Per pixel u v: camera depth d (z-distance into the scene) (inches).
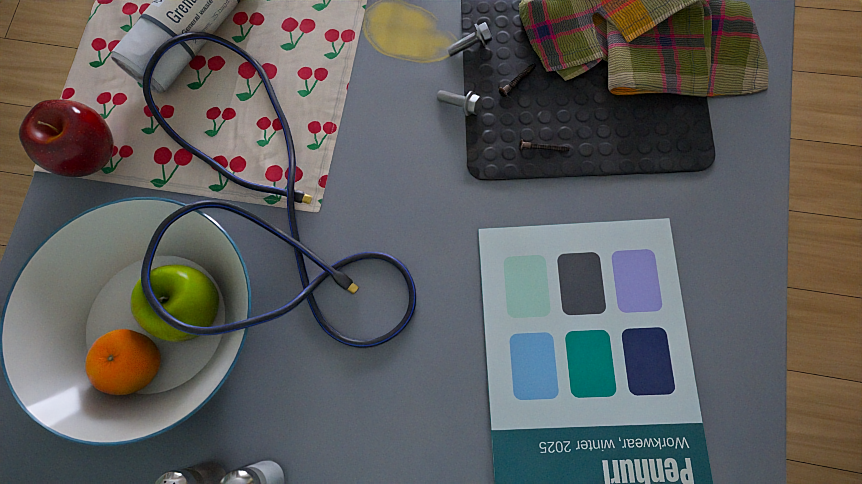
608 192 25.75
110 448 23.93
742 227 25.04
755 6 27.79
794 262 53.70
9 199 59.19
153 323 22.38
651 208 25.46
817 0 60.60
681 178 25.75
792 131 57.03
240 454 23.61
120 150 27.41
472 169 26.19
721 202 25.38
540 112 26.76
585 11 26.94
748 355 23.66
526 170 26.05
